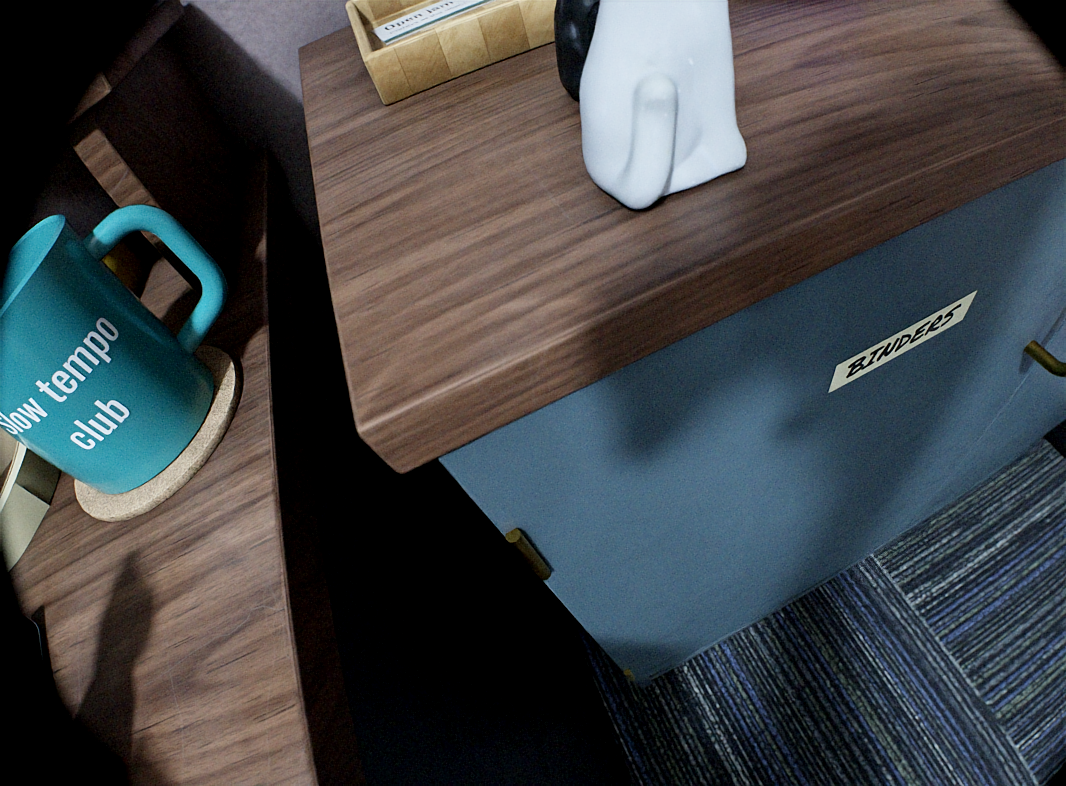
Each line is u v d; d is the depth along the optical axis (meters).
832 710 0.716
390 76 0.231
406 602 0.294
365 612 0.240
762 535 0.355
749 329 0.169
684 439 0.205
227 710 0.149
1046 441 0.866
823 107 0.167
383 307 0.149
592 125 0.137
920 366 0.257
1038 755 0.606
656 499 0.236
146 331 0.194
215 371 0.239
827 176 0.145
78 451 0.178
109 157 0.205
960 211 0.170
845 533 0.478
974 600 0.753
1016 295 0.249
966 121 0.150
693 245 0.138
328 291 0.449
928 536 0.825
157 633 0.169
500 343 0.131
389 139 0.217
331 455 0.291
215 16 0.334
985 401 0.369
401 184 0.190
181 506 0.201
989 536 0.801
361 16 0.326
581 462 0.185
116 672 0.163
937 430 0.363
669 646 0.511
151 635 0.169
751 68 0.193
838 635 0.772
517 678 0.445
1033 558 0.764
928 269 0.190
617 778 0.658
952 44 0.184
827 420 0.254
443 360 0.132
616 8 0.117
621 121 0.131
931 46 0.184
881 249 0.167
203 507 0.198
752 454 0.245
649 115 0.126
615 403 0.167
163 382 0.199
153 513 0.202
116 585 0.185
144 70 0.258
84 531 0.205
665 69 0.123
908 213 0.150
